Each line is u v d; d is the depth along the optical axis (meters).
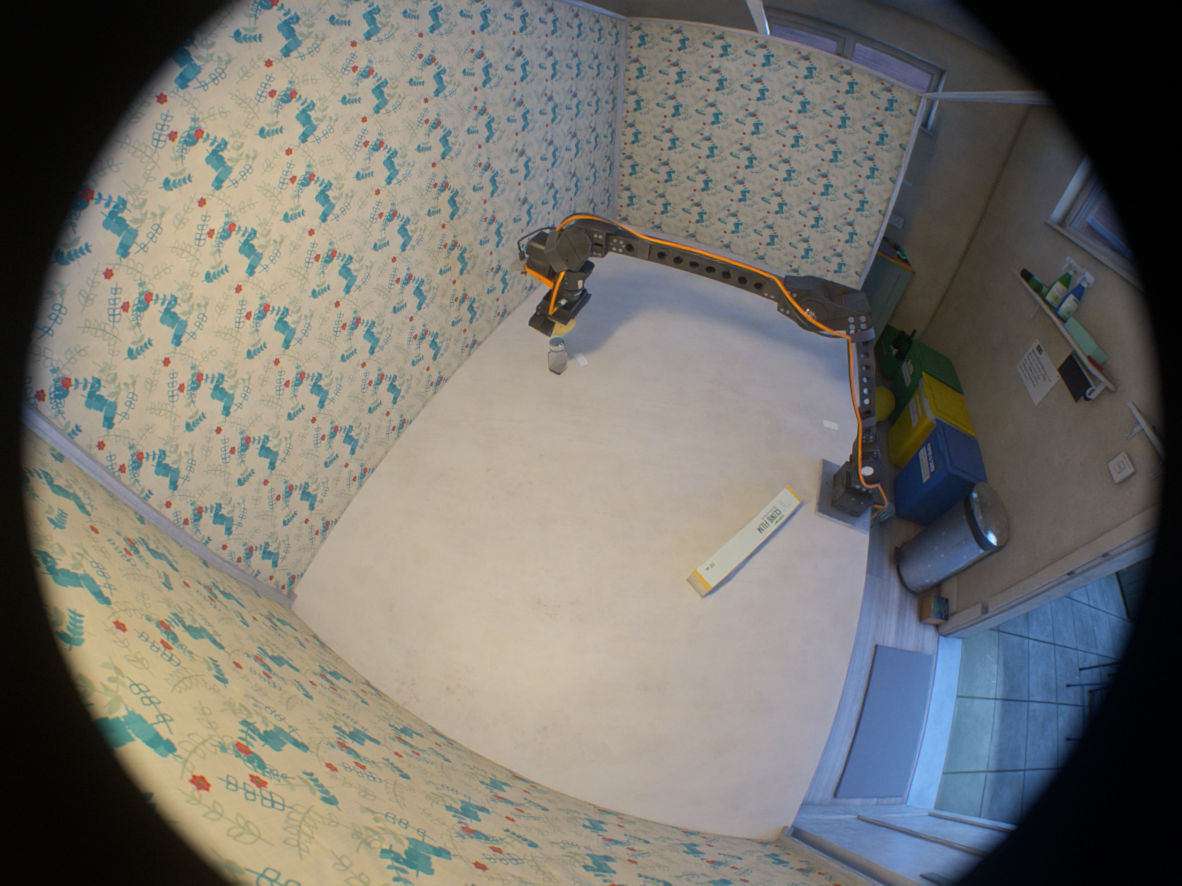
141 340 0.241
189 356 0.332
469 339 1.065
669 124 1.194
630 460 0.906
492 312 1.118
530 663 0.641
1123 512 0.379
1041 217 0.762
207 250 0.296
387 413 0.853
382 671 0.600
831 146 0.963
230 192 0.285
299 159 0.363
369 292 0.661
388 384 0.822
